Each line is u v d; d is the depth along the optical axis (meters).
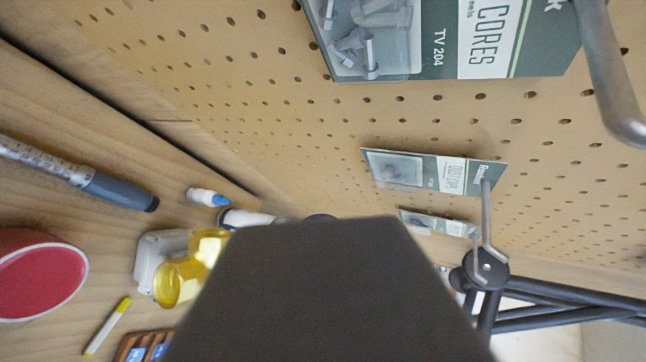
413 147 0.228
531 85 0.138
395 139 0.224
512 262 0.590
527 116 0.158
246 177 0.564
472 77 0.127
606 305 0.454
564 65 0.107
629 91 0.063
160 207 0.446
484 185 0.214
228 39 0.170
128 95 0.340
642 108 0.132
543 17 0.094
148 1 0.160
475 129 0.183
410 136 0.214
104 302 0.384
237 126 0.292
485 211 0.204
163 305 0.336
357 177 0.332
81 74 0.322
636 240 0.272
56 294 0.264
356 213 0.511
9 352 0.301
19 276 0.238
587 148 0.169
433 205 0.347
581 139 0.163
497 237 0.397
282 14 0.141
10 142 0.265
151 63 0.223
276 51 0.168
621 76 0.065
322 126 0.239
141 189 0.387
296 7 0.138
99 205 0.364
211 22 0.161
